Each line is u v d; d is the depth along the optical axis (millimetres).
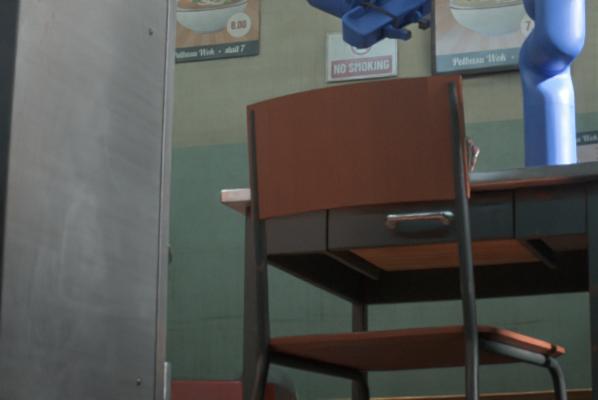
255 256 2455
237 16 4319
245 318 2689
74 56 1087
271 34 4271
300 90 4185
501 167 3927
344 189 2373
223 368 3987
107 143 1122
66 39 1078
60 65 1065
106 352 1077
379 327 3889
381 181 2350
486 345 2278
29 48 1025
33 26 1034
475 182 2601
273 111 2476
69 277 1039
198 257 4117
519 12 4040
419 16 2927
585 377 3673
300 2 4274
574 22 2755
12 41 521
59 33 1069
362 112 2385
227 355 3996
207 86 4281
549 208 2584
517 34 4021
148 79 1202
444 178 2325
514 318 3783
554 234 2565
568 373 3690
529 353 2435
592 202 2557
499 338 2320
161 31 1235
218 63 4294
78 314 1045
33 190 1007
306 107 2435
